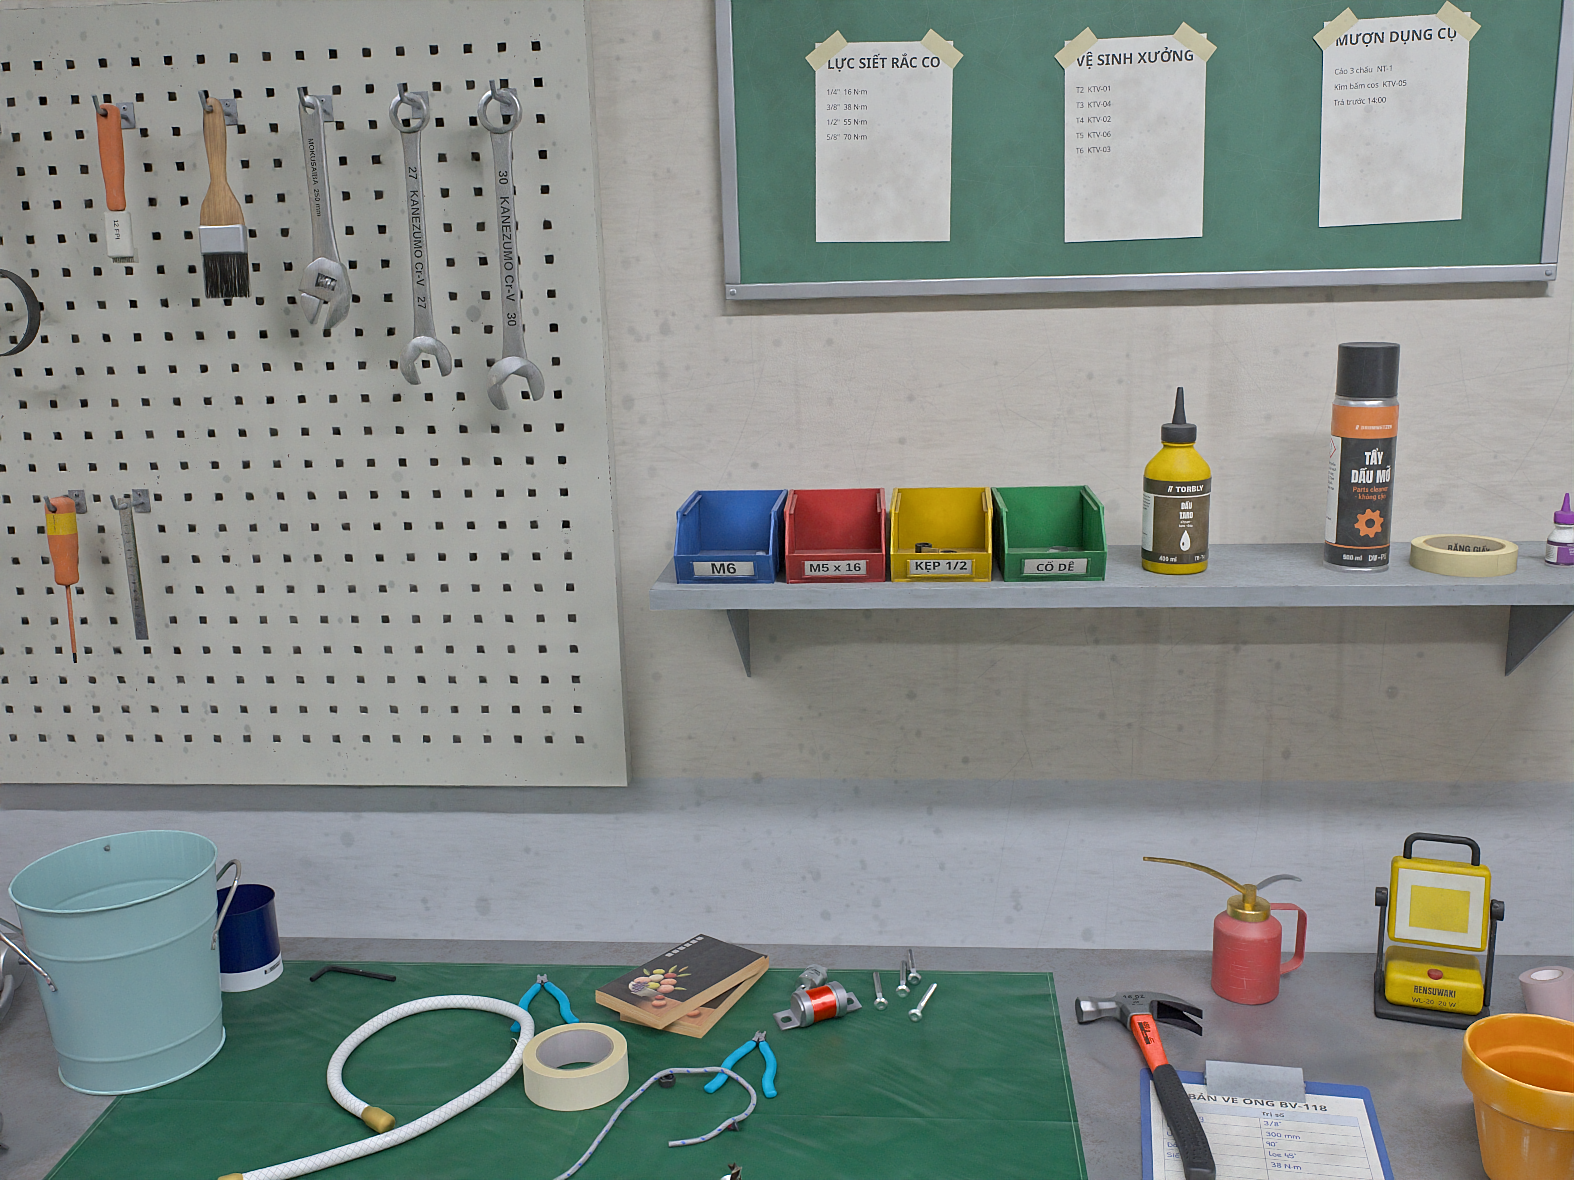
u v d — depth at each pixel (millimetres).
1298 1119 1529
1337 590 1570
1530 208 1642
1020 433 1762
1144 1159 1476
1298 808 1839
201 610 1867
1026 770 1857
